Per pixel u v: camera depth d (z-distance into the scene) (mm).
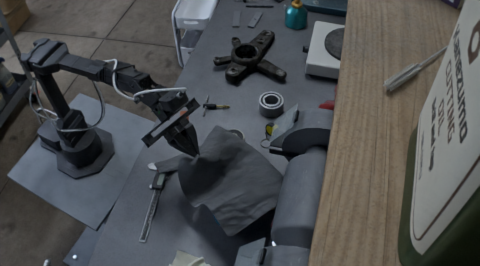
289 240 745
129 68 895
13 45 2148
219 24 1478
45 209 1972
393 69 474
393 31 524
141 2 3190
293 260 665
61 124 1139
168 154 1100
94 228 1120
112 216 978
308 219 737
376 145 401
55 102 1092
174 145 898
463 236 252
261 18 1498
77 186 1213
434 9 563
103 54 2768
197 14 2476
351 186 371
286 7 1520
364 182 373
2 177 2100
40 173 1245
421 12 556
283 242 756
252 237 941
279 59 1344
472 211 229
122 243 931
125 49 2793
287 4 1559
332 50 1257
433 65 479
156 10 3101
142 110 2409
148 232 951
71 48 2833
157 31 2917
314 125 857
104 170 1252
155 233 949
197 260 878
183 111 1193
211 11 2310
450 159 240
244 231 951
